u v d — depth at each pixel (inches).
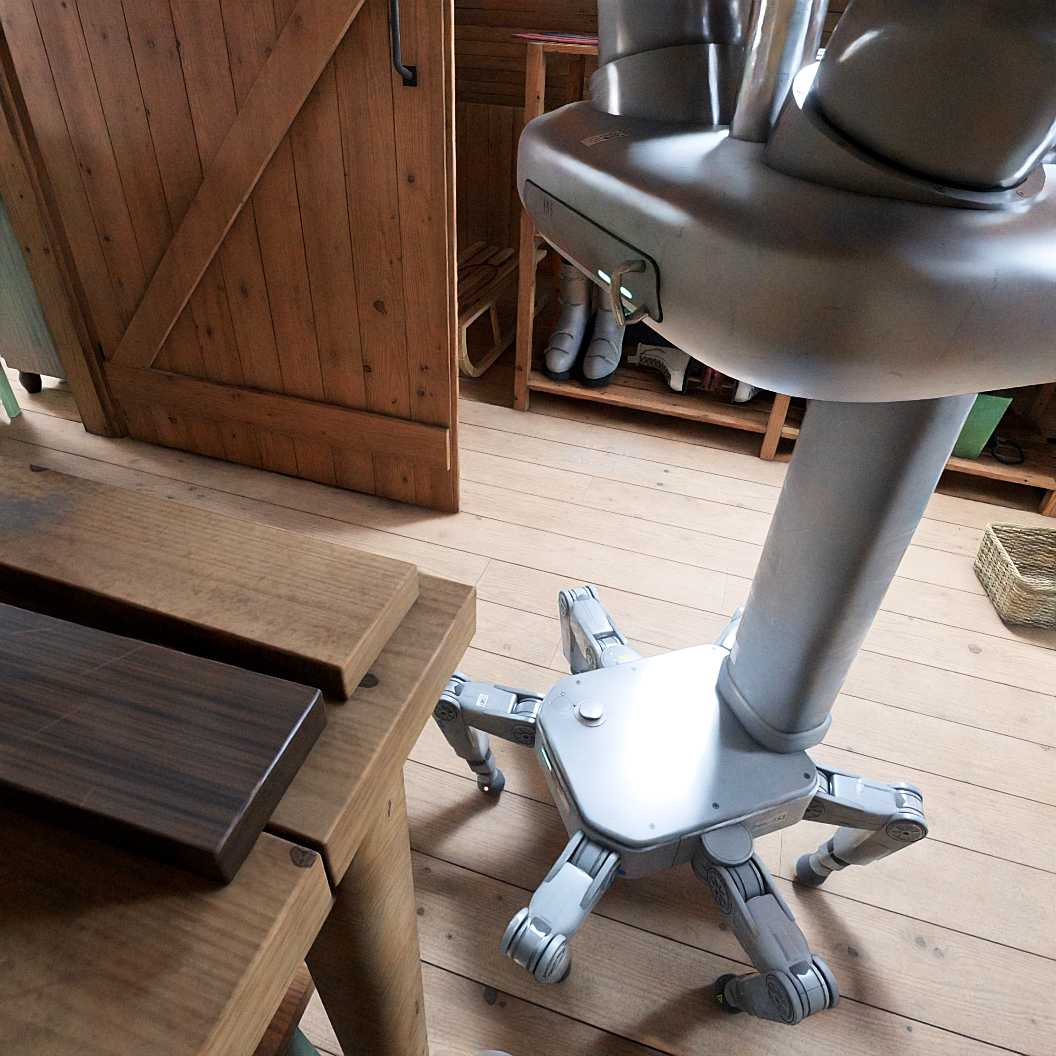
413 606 11.42
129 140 59.13
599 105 23.60
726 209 15.02
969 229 13.74
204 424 75.58
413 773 48.10
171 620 10.07
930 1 12.44
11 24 56.36
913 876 43.58
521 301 81.73
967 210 14.13
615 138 20.22
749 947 31.85
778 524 34.02
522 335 84.12
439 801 46.51
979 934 40.82
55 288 70.57
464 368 91.91
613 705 40.19
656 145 19.14
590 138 20.67
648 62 21.85
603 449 83.53
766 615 36.04
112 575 10.64
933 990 38.32
